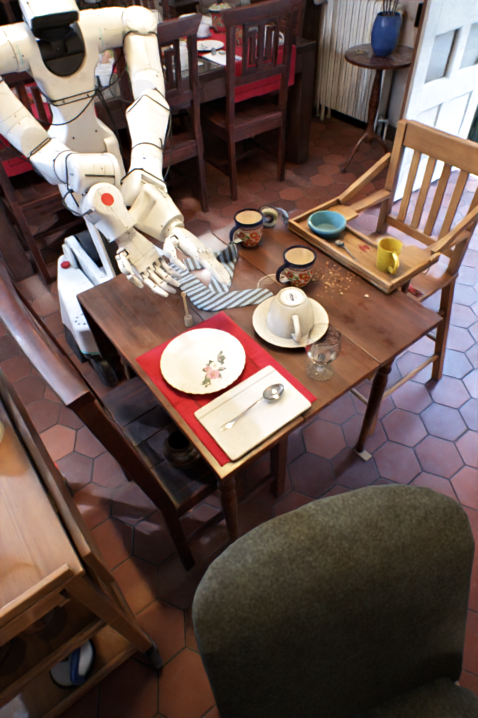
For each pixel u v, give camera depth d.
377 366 1.067
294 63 2.770
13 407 0.957
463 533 0.754
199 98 2.527
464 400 1.881
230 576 0.688
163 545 1.529
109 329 1.174
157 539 1.543
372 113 2.993
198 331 1.130
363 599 0.726
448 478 1.656
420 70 2.333
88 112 1.360
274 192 3.046
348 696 0.821
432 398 1.893
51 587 0.693
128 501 1.636
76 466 1.735
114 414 1.330
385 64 2.627
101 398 1.370
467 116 2.883
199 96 2.520
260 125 2.755
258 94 2.738
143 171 1.111
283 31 3.115
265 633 0.691
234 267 1.327
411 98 2.419
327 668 0.766
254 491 1.459
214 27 2.907
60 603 0.764
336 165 3.272
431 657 0.851
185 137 2.581
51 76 1.234
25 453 0.862
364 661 0.790
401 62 2.642
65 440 1.813
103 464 1.737
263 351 1.102
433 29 2.232
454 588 0.779
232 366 1.062
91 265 1.852
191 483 1.179
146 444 1.260
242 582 0.686
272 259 1.350
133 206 1.069
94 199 0.978
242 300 1.226
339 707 0.827
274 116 2.769
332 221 1.419
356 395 1.754
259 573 0.692
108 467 1.728
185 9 4.139
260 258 1.355
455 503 0.759
